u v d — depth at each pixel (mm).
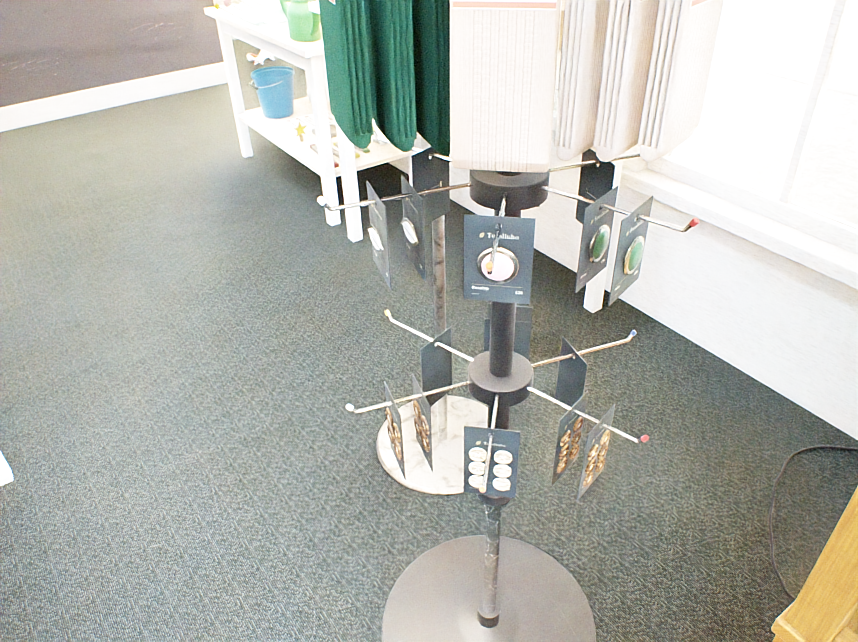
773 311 1747
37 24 3653
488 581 1188
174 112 3940
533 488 1579
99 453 1705
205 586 1387
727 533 1458
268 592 1374
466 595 1330
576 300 2214
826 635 632
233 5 2875
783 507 1509
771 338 1782
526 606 1308
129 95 4101
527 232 652
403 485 1598
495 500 1027
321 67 2340
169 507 1559
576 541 1456
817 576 617
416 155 785
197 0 4079
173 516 1537
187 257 2518
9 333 2148
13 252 2595
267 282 2357
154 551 1460
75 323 2184
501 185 708
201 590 1380
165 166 3259
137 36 3982
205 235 2658
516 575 1369
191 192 2998
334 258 2480
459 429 1722
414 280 2341
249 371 1960
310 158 2711
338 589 1376
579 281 712
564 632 1268
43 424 1796
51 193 3045
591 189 801
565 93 601
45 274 2448
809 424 1720
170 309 2236
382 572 1407
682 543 1442
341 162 2408
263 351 2036
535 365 927
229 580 1398
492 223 653
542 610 1303
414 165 789
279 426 1771
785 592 1331
